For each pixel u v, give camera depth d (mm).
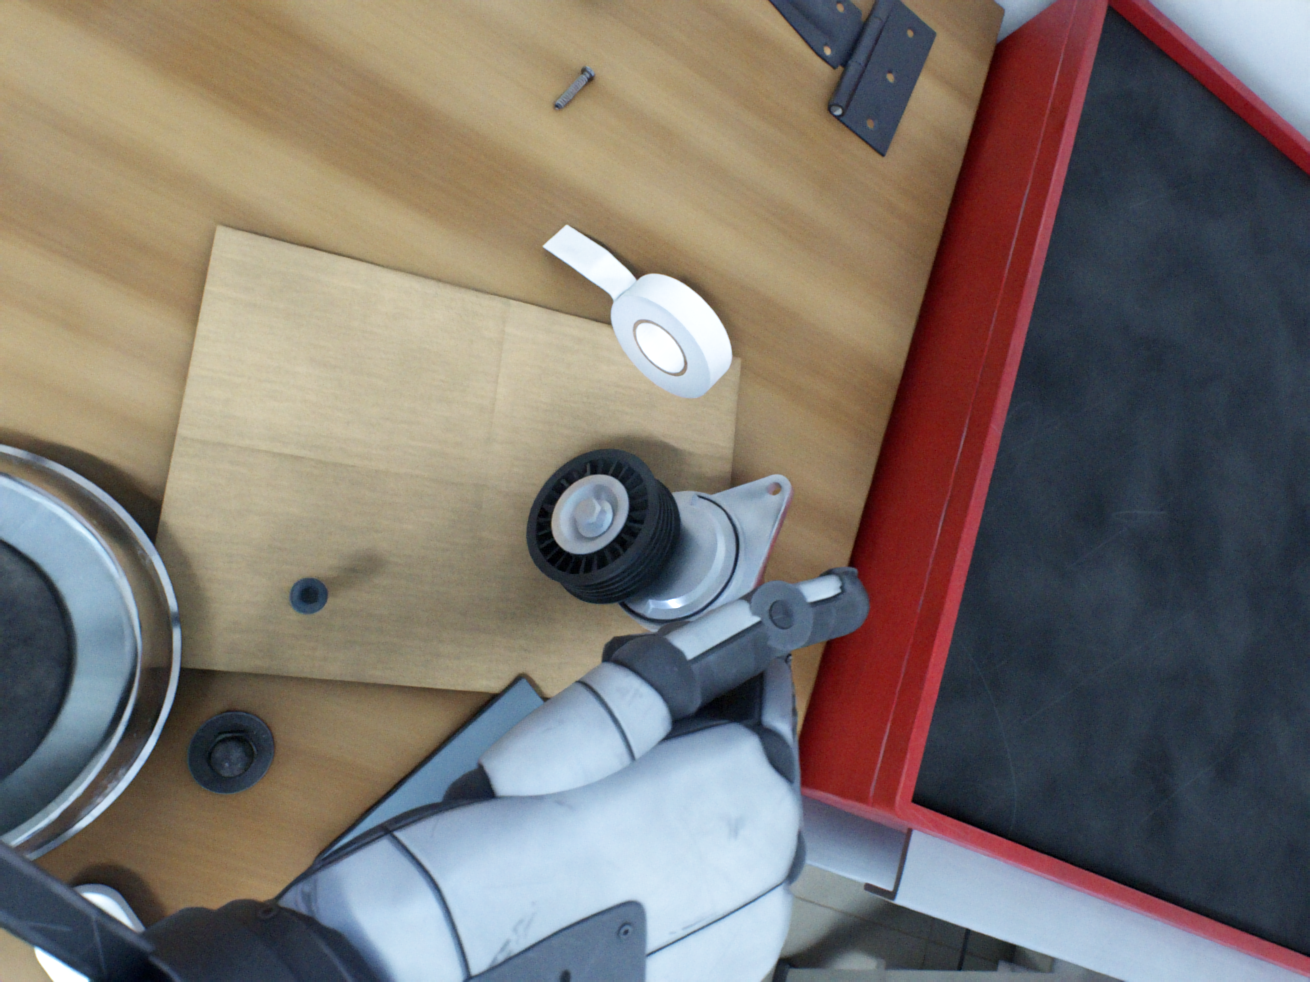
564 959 166
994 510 444
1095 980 1024
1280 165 574
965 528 423
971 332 479
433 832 168
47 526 305
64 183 350
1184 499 501
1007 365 445
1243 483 523
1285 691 518
